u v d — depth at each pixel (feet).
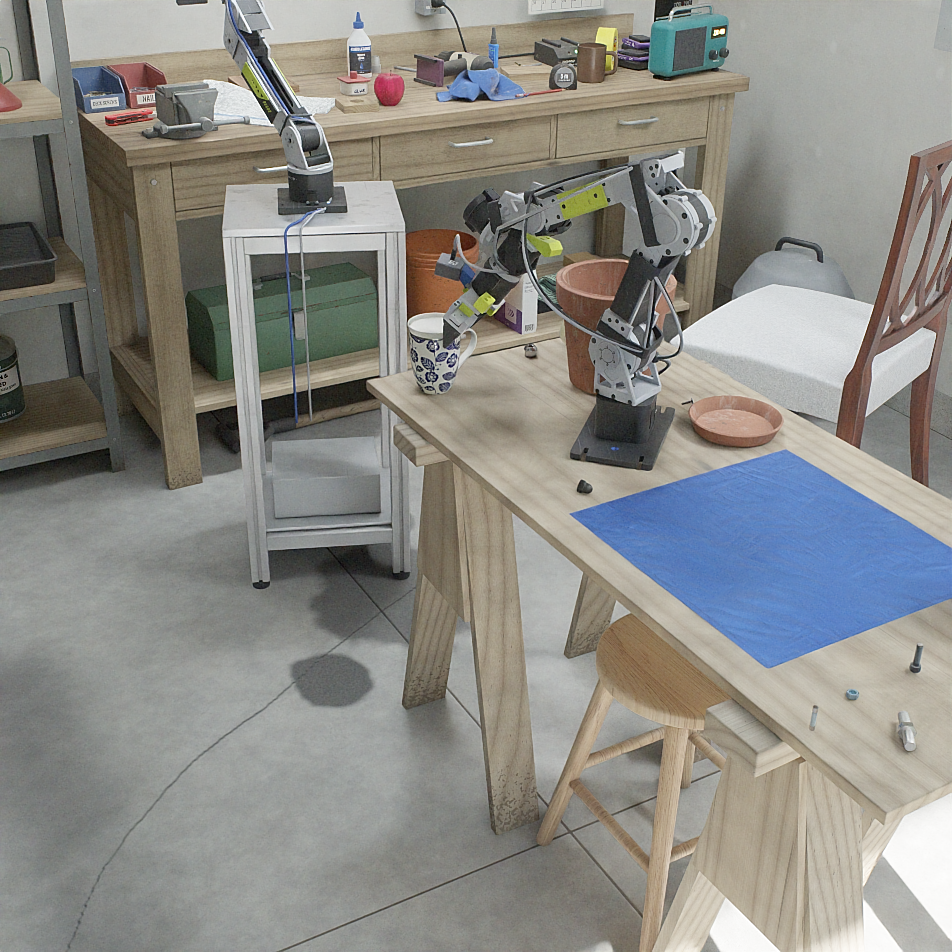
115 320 11.818
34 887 7.105
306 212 8.666
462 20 12.509
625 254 14.742
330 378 11.351
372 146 10.576
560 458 6.439
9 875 7.180
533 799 7.555
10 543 10.238
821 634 5.143
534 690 8.681
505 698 7.307
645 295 6.178
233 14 8.663
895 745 4.564
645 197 5.886
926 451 10.880
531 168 11.414
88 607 9.473
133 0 10.942
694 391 7.157
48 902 7.013
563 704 8.554
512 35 12.767
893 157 11.892
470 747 8.166
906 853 7.409
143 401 11.129
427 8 12.072
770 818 4.995
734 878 5.311
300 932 6.853
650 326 6.182
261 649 9.047
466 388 7.155
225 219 8.545
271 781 7.871
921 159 8.472
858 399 9.381
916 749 4.546
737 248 14.119
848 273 12.730
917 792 4.354
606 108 11.533
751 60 13.254
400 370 9.005
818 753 4.521
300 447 9.970
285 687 8.677
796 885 4.955
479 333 12.299
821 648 5.065
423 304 12.244
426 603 7.860
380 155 10.641
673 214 5.856
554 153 11.474
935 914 7.014
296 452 9.897
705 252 12.843
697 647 5.061
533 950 6.767
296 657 8.971
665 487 6.186
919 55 11.369
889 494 6.157
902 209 8.658
